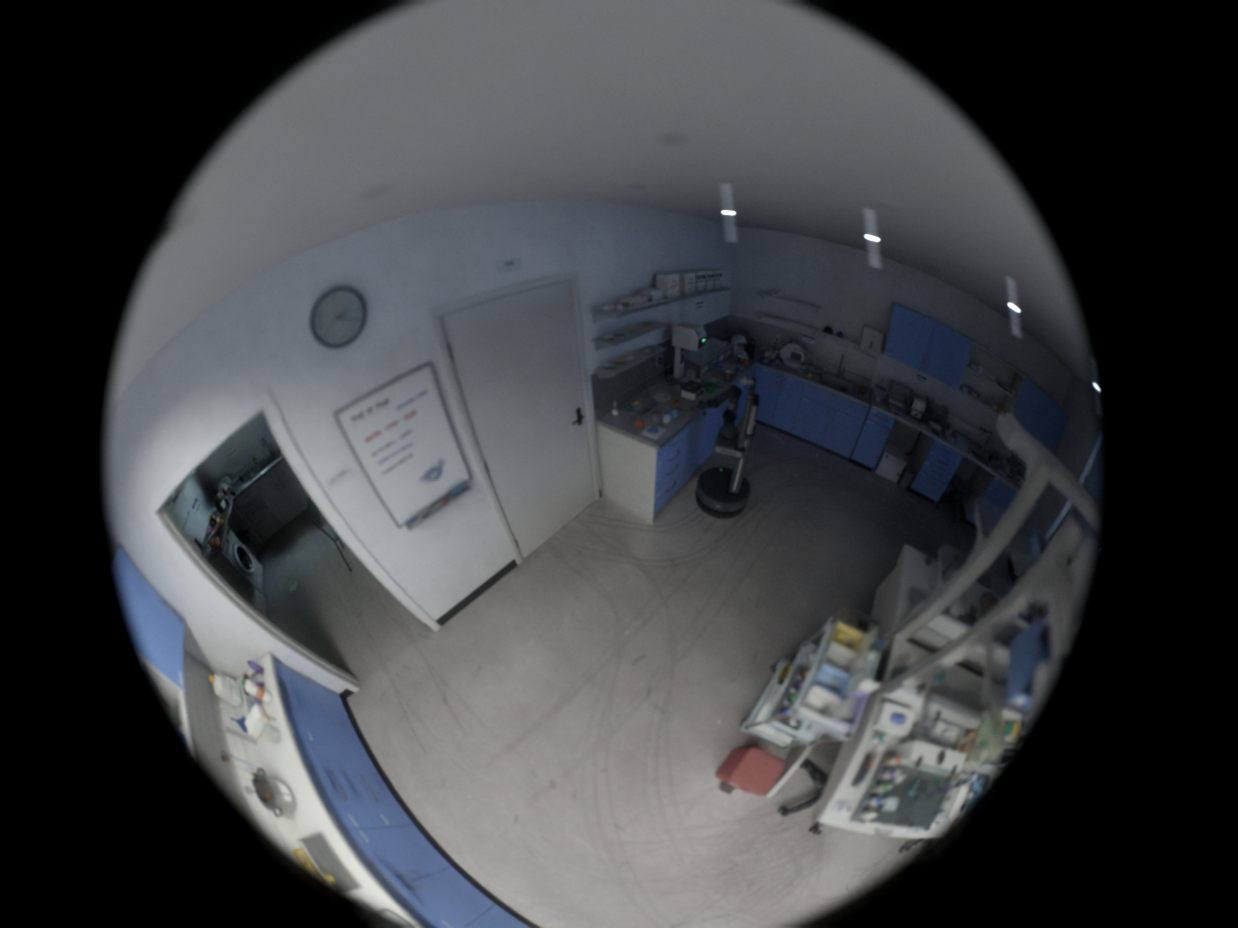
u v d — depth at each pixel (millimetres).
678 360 3038
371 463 1360
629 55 165
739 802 995
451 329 1454
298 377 913
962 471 2316
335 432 1156
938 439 2177
